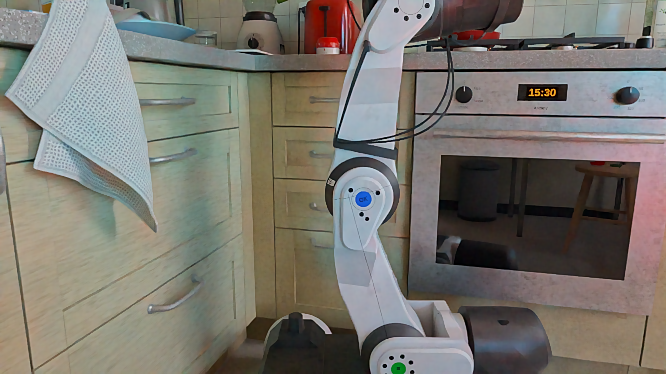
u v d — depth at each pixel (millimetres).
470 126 1144
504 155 1138
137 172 704
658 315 1147
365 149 858
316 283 1369
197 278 1051
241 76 1247
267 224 1362
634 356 1179
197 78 1033
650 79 1031
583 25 1565
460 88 1112
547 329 1220
